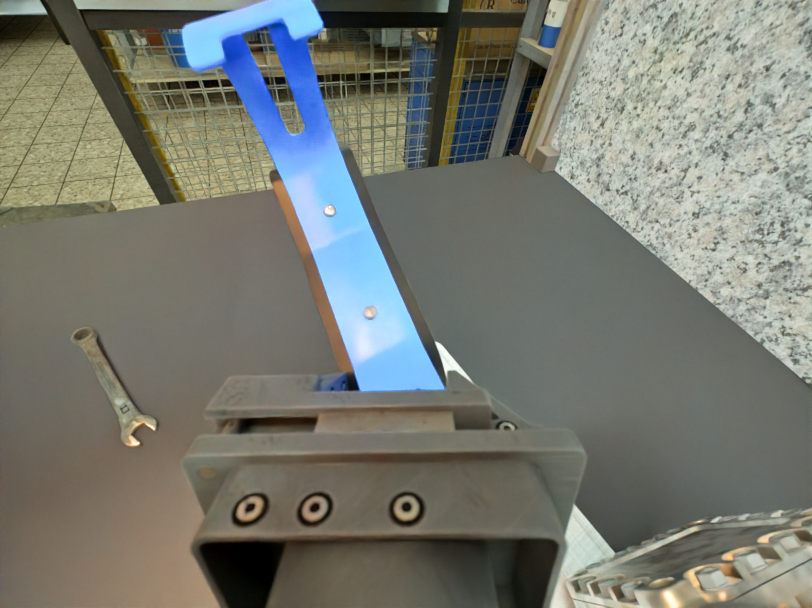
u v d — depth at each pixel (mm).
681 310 500
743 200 451
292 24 90
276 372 389
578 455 89
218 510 80
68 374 369
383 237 195
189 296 446
